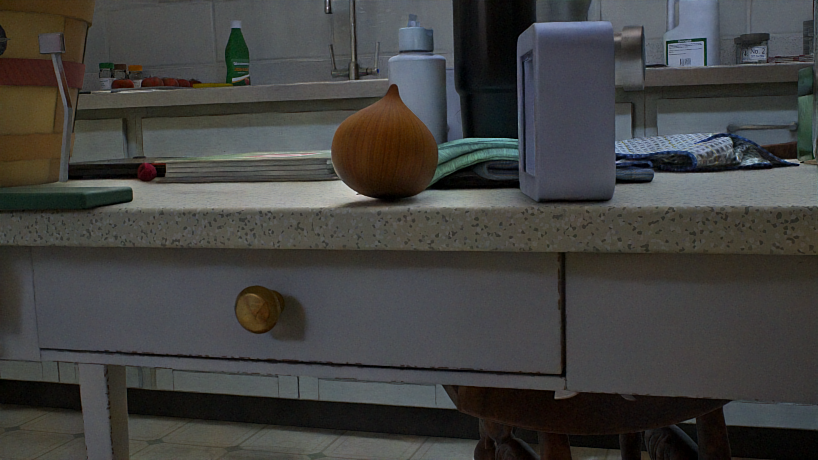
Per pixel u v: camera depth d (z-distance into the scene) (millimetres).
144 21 3133
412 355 660
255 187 850
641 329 614
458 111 1047
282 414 2582
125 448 1348
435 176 742
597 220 565
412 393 2365
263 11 3001
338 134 641
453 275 644
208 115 2446
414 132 632
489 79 904
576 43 579
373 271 661
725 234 544
